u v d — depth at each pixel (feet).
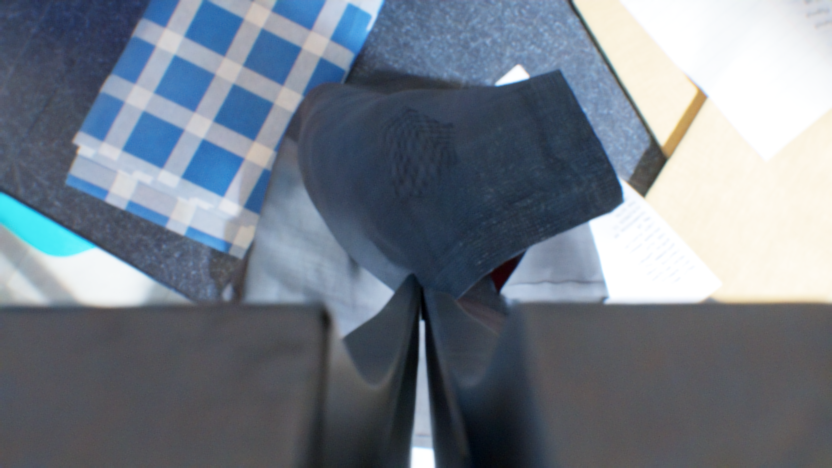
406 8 1.103
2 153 1.061
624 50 1.094
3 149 1.062
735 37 1.090
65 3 1.087
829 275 1.055
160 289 3.986
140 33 1.047
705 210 1.059
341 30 1.059
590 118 1.095
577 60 1.103
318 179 0.556
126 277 3.987
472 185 0.358
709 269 1.051
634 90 1.088
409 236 0.403
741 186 1.064
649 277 1.061
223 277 1.053
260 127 1.041
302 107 0.964
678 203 1.060
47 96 1.072
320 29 1.060
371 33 1.097
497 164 0.351
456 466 0.195
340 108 0.639
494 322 0.806
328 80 1.051
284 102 1.048
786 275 1.053
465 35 1.102
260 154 1.032
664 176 1.063
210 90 1.046
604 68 1.103
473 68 1.097
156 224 1.058
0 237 3.988
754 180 1.066
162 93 1.036
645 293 1.065
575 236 1.031
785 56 1.086
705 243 1.055
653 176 1.088
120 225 1.056
